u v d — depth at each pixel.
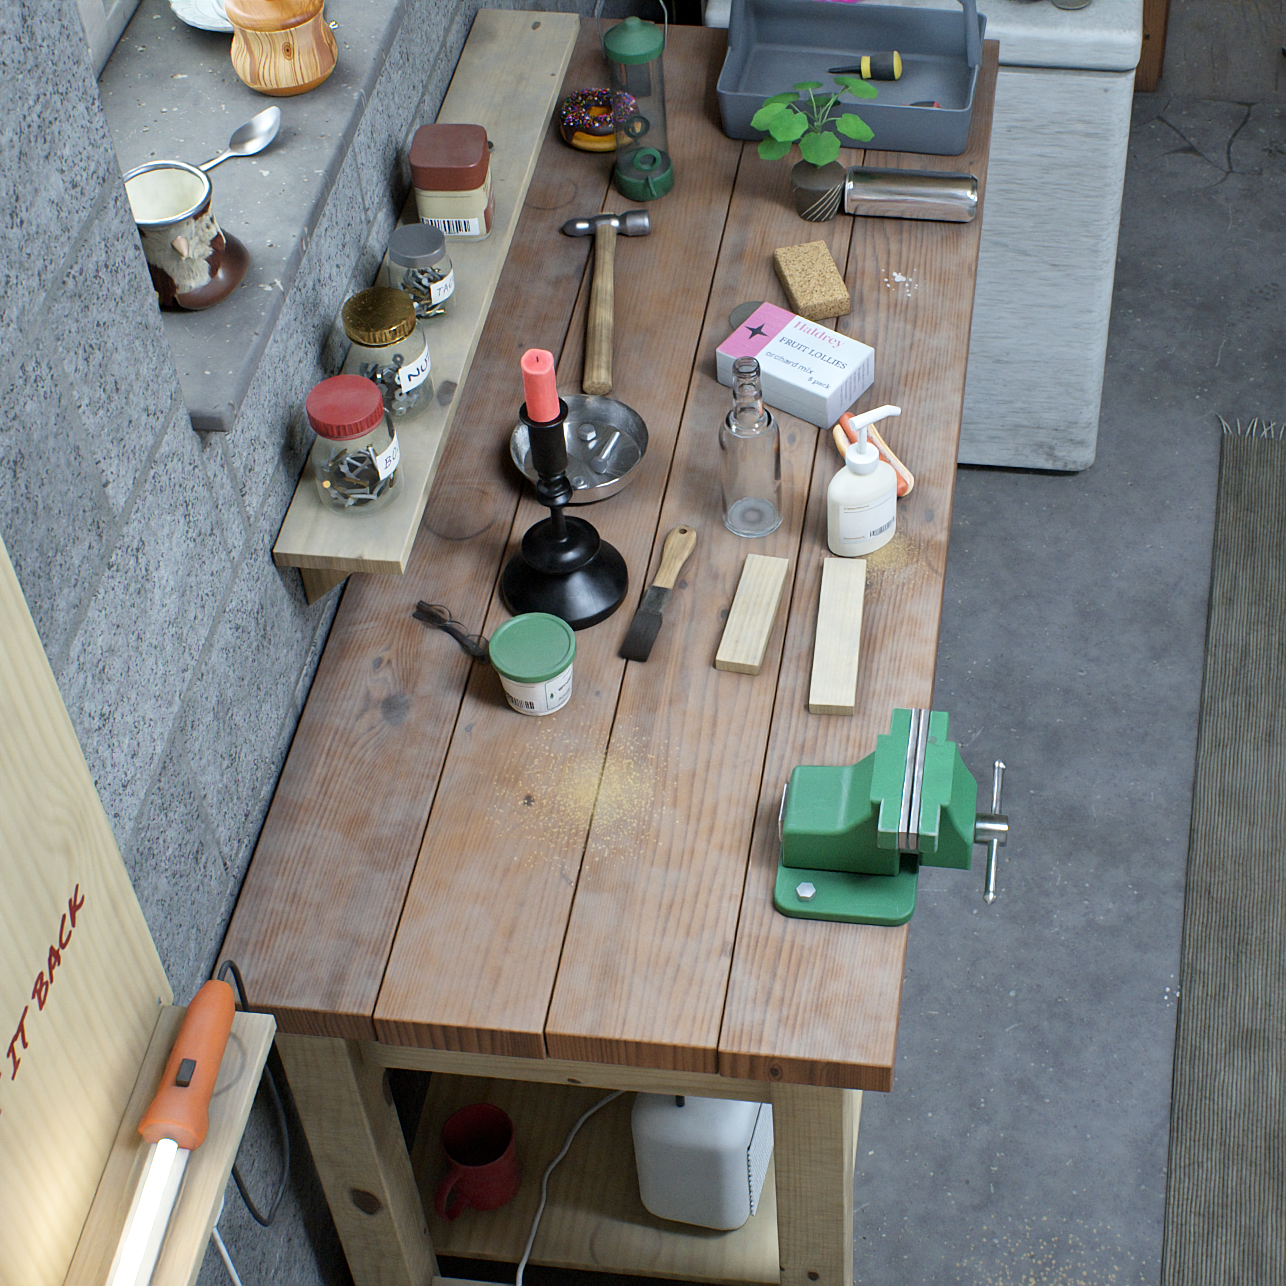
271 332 2.050
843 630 2.348
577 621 2.365
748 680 2.325
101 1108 1.815
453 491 2.519
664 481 2.524
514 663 2.254
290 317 2.194
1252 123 4.438
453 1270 2.848
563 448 2.266
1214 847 3.260
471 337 2.393
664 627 2.377
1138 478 3.779
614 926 2.124
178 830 2.000
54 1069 1.717
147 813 1.924
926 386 2.622
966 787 2.115
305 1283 2.489
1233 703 3.441
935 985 3.119
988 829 2.120
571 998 2.072
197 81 2.285
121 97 2.268
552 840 2.193
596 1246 2.598
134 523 1.850
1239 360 3.972
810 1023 2.050
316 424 2.145
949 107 2.979
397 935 2.122
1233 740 3.392
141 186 2.013
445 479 2.532
